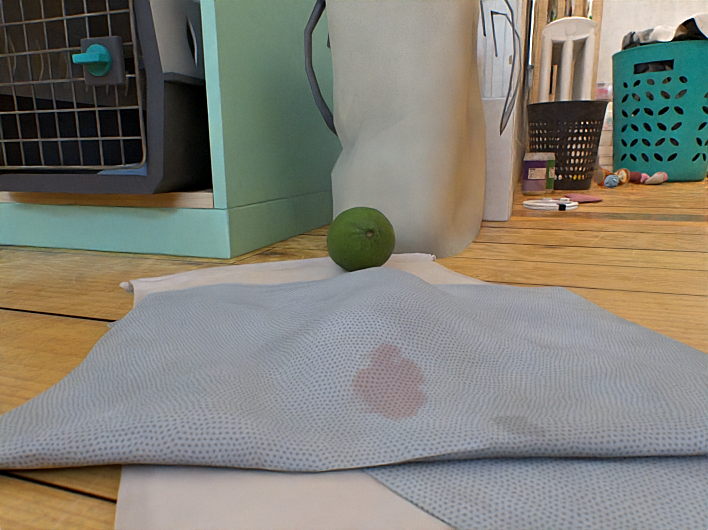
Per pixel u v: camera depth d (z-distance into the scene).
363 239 0.436
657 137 2.039
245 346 0.299
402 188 0.570
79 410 0.240
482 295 0.412
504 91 0.877
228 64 0.573
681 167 2.041
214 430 0.190
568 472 0.184
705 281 0.481
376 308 0.276
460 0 0.514
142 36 0.537
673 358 0.287
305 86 0.769
